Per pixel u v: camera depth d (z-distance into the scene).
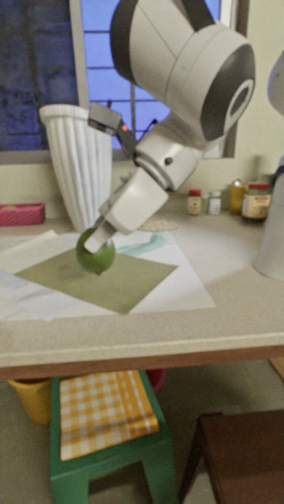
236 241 0.713
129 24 0.272
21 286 0.501
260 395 1.100
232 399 1.086
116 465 0.499
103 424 0.541
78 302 0.444
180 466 0.860
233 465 0.487
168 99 0.296
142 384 0.631
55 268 0.572
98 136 0.721
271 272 0.509
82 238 0.372
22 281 0.520
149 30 0.266
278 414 0.580
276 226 0.494
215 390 1.130
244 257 0.609
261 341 0.361
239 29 0.906
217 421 0.569
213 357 0.431
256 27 0.849
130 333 0.369
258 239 0.723
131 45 0.281
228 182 1.040
